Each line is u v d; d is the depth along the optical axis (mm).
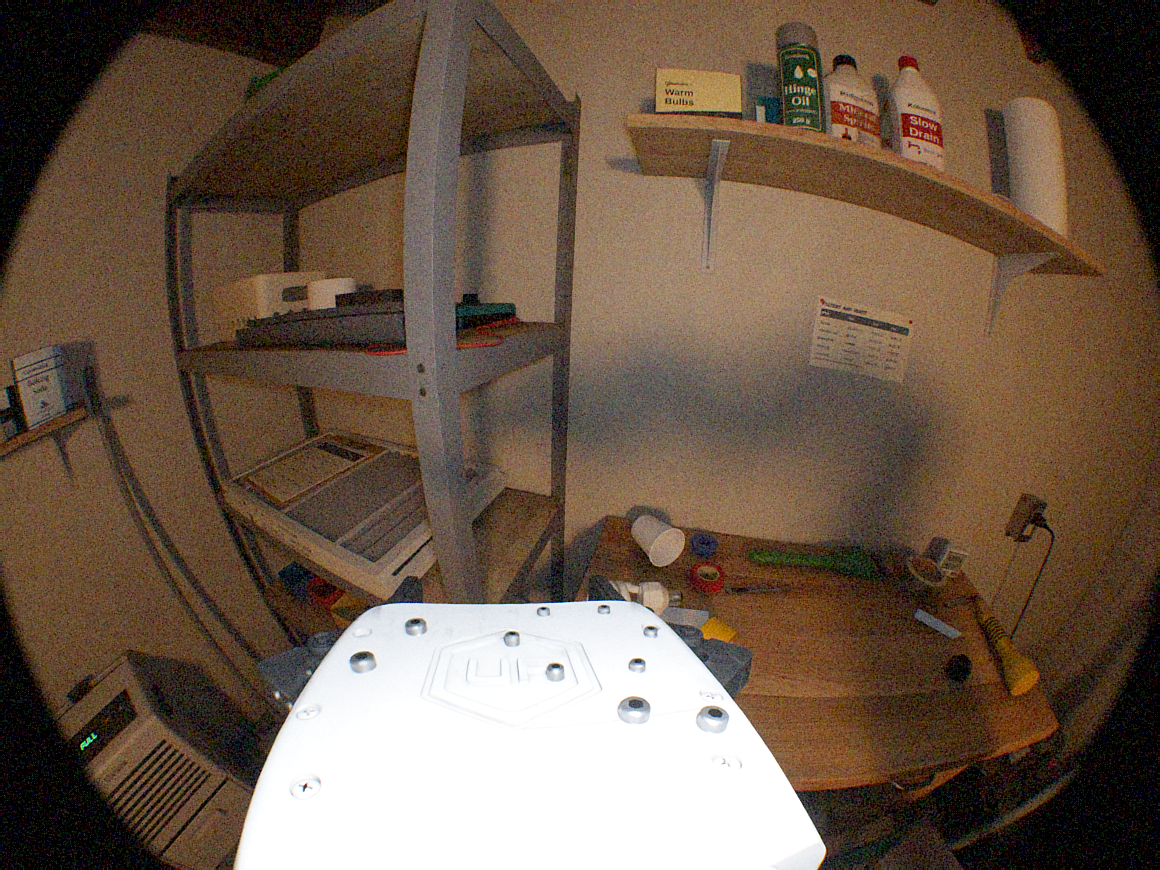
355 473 745
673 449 693
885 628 429
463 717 51
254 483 619
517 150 562
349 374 335
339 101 331
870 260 462
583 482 776
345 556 476
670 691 63
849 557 574
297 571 877
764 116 370
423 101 211
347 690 53
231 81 391
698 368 625
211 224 549
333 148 484
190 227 493
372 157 575
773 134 303
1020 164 205
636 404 682
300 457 756
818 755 268
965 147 297
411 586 145
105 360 356
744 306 564
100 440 361
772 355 578
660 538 677
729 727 50
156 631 460
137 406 459
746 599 537
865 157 275
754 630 473
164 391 532
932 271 423
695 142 367
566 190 562
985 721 206
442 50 188
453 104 223
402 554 506
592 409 711
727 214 515
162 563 478
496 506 749
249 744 628
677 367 636
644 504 753
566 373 670
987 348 419
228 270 647
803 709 334
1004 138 240
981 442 476
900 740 247
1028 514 421
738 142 342
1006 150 250
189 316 567
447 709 52
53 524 220
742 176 456
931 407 502
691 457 688
